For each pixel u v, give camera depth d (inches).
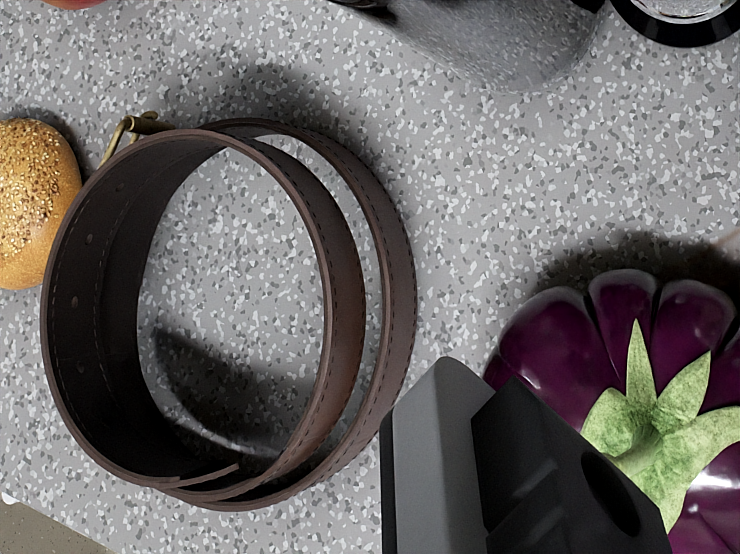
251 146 18.09
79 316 19.11
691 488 16.04
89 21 23.16
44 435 21.86
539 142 20.34
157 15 22.77
